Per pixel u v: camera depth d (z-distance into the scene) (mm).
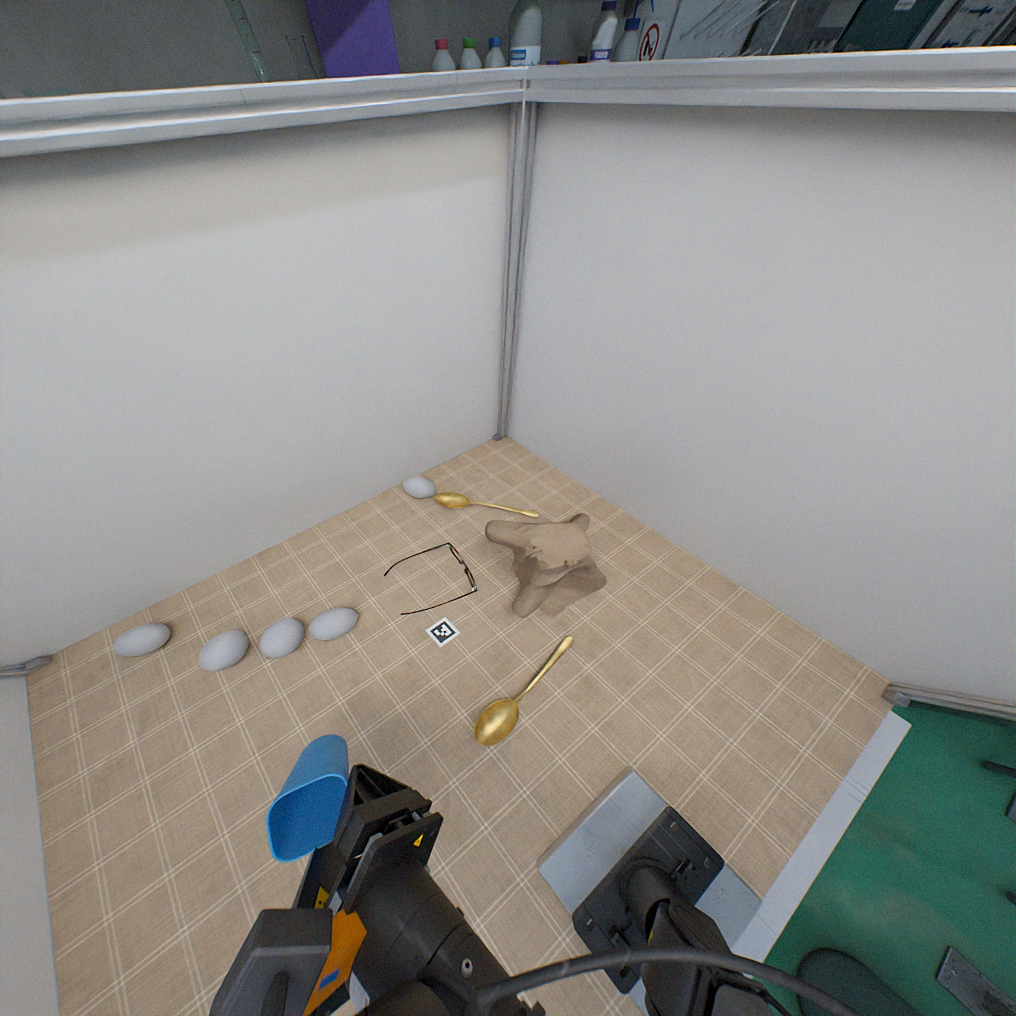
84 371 273
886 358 246
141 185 214
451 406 609
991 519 269
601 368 449
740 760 434
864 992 696
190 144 212
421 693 492
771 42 1184
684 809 408
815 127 198
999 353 208
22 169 187
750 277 269
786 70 182
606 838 384
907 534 323
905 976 767
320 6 616
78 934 364
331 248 301
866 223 209
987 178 172
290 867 389
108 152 197
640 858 365
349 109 227
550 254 382
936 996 750
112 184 207
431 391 543
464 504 690
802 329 269
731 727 455
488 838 398
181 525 472
